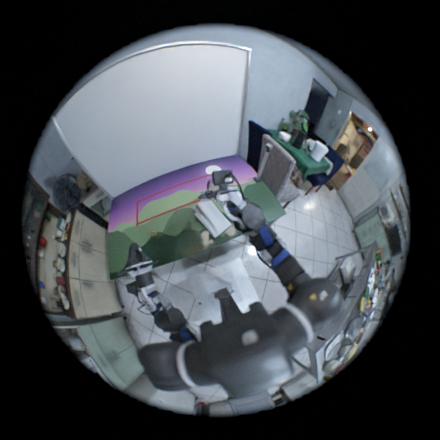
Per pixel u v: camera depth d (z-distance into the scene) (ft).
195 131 2.303
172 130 2.049
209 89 1.404
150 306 0.760
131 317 2.883
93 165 1.556
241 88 1.477
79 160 1.142
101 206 3.497
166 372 0.171
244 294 2.350
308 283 0.472
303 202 5.462
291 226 4.799
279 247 0.986
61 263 1.057
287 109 3.441
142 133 1.760
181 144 2.482
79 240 2.065
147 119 1.540
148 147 2.136
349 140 6.086
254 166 4.943
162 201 2.587
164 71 0.716
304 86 1.841
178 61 0.588
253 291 2.372
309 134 4.460
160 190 2.752
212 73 1.036
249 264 4.111
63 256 1.217
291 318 0.348
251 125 3.462
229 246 4.448
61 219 1.483
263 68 1.448
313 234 4.572
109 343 1.040
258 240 0.999
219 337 0.370
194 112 1.842
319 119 4.396
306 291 0.430
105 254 3.330
